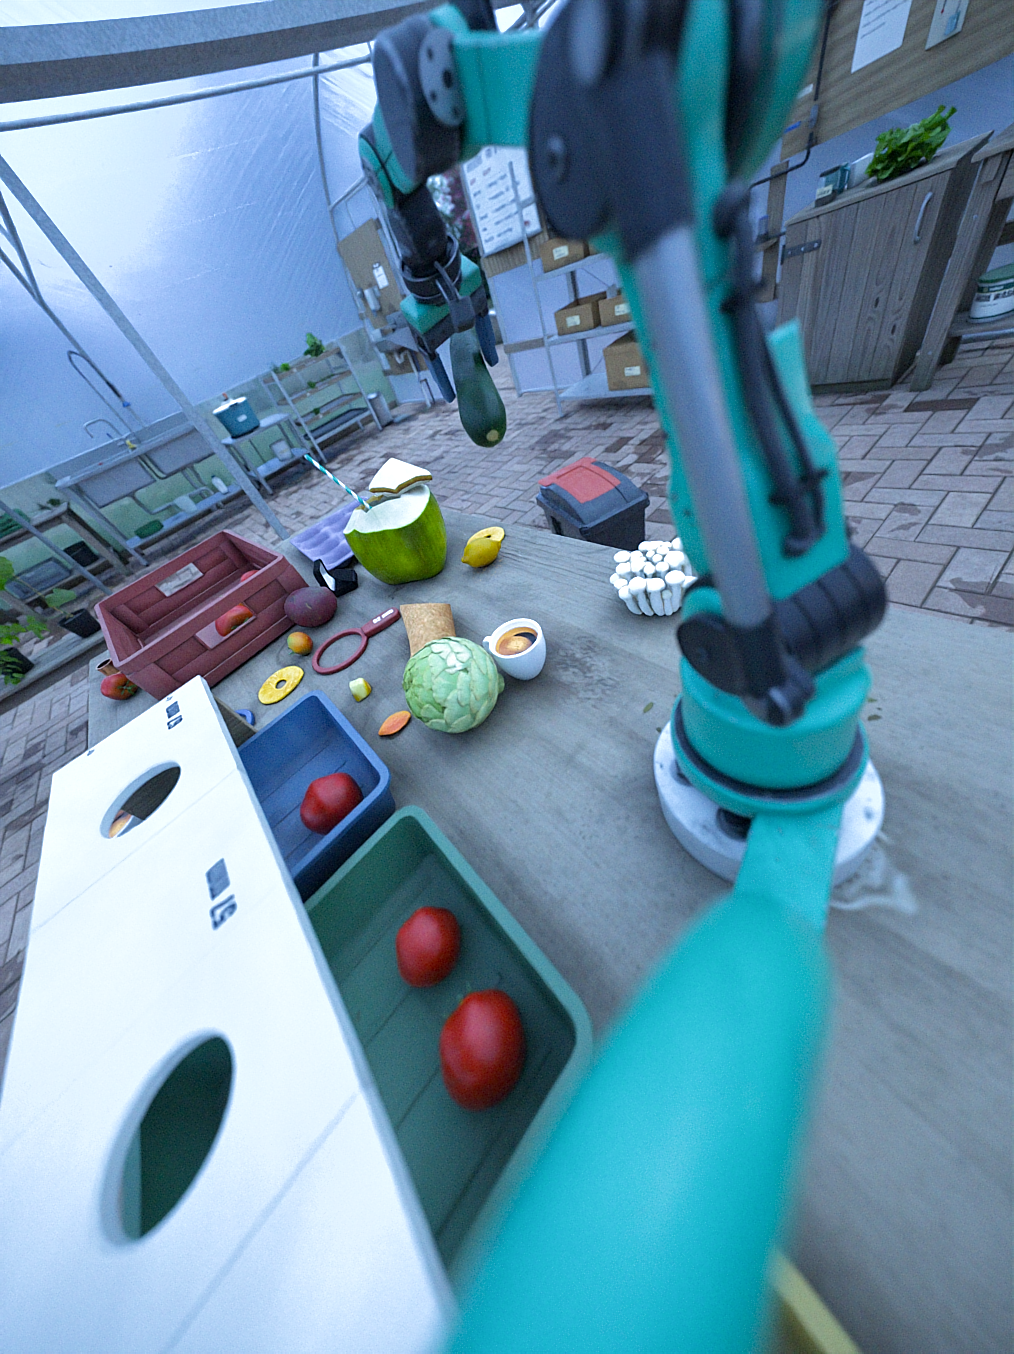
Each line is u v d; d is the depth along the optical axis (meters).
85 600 4.393
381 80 0.254
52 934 0.303
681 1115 0.059
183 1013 0.236
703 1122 0.058
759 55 0.129
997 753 0.330
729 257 0.149
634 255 0.119
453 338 0.513
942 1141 0.227
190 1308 0.166
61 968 0.281
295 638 0.718
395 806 0.457
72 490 4.458
